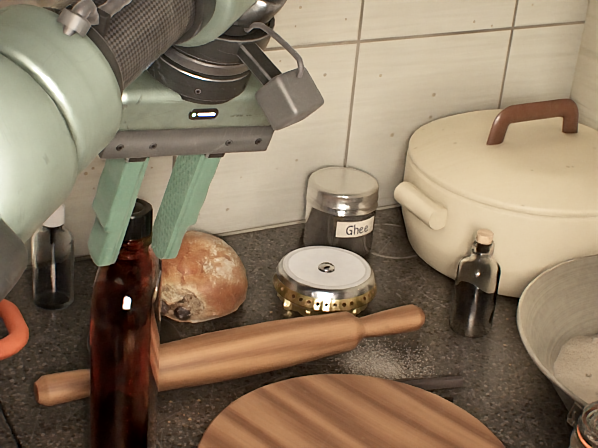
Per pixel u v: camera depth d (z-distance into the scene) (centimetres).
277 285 105.4
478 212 106.4
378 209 127.3
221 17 53.3
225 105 65.2
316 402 85.0
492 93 127.2
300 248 109.1
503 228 105.9
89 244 73.1
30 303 102.1
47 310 101.3
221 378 91.9
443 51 121.2
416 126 123.9
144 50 48.9
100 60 44.8
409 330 100.5
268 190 117.9
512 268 107.4
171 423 88.0
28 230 41.1
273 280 106.6
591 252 107.3
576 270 104.8
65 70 43.3
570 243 106.0
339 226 112.4
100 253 71.7
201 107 64.4
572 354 99.4
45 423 86.7
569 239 105.8
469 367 98.7
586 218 105.4
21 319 88.2
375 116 120.5
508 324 105.8
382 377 96.1
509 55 126.0
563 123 115.7
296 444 80.2
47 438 85.1
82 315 101.0
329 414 83.8
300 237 118.3
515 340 103.3
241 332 93.0
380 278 111.7
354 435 81.7
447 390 95.2
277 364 93.9
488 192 105.9
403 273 113.1
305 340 94.6
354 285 103.5
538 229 105.2
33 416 87.3
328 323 96.2
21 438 84.9
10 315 88.7
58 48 43.6
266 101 59.0
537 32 126.5
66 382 86.6
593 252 107.4
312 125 117.0
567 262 104.4
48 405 86.5
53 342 96.8
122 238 71.3
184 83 62.3
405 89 120.9
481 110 121.7
